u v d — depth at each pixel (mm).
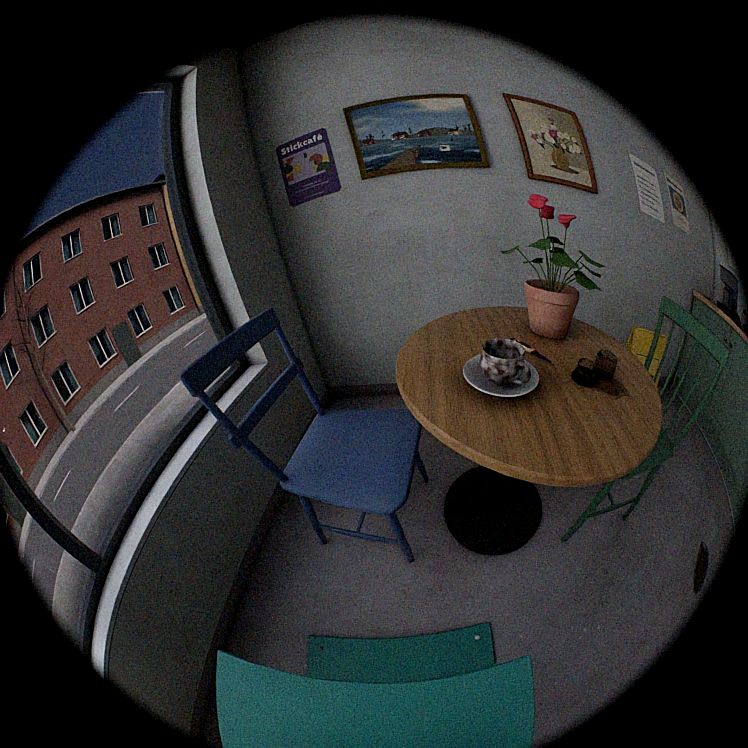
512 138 523
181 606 438
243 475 912
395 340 1410
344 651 532
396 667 460
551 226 778
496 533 786
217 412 510
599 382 340
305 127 649
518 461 278
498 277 1044
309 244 1118
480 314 673
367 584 758
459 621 569
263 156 766
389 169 791
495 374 365
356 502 589
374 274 1180
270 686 166
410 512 981
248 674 180
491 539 773
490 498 875
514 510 836
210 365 502
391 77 381
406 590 714
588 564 537
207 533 671
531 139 482
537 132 433
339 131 670
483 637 484
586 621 354
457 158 691
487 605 587
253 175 801
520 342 484
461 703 122
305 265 1201
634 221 494
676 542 291
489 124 504
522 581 613
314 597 733
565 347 454
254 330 639
